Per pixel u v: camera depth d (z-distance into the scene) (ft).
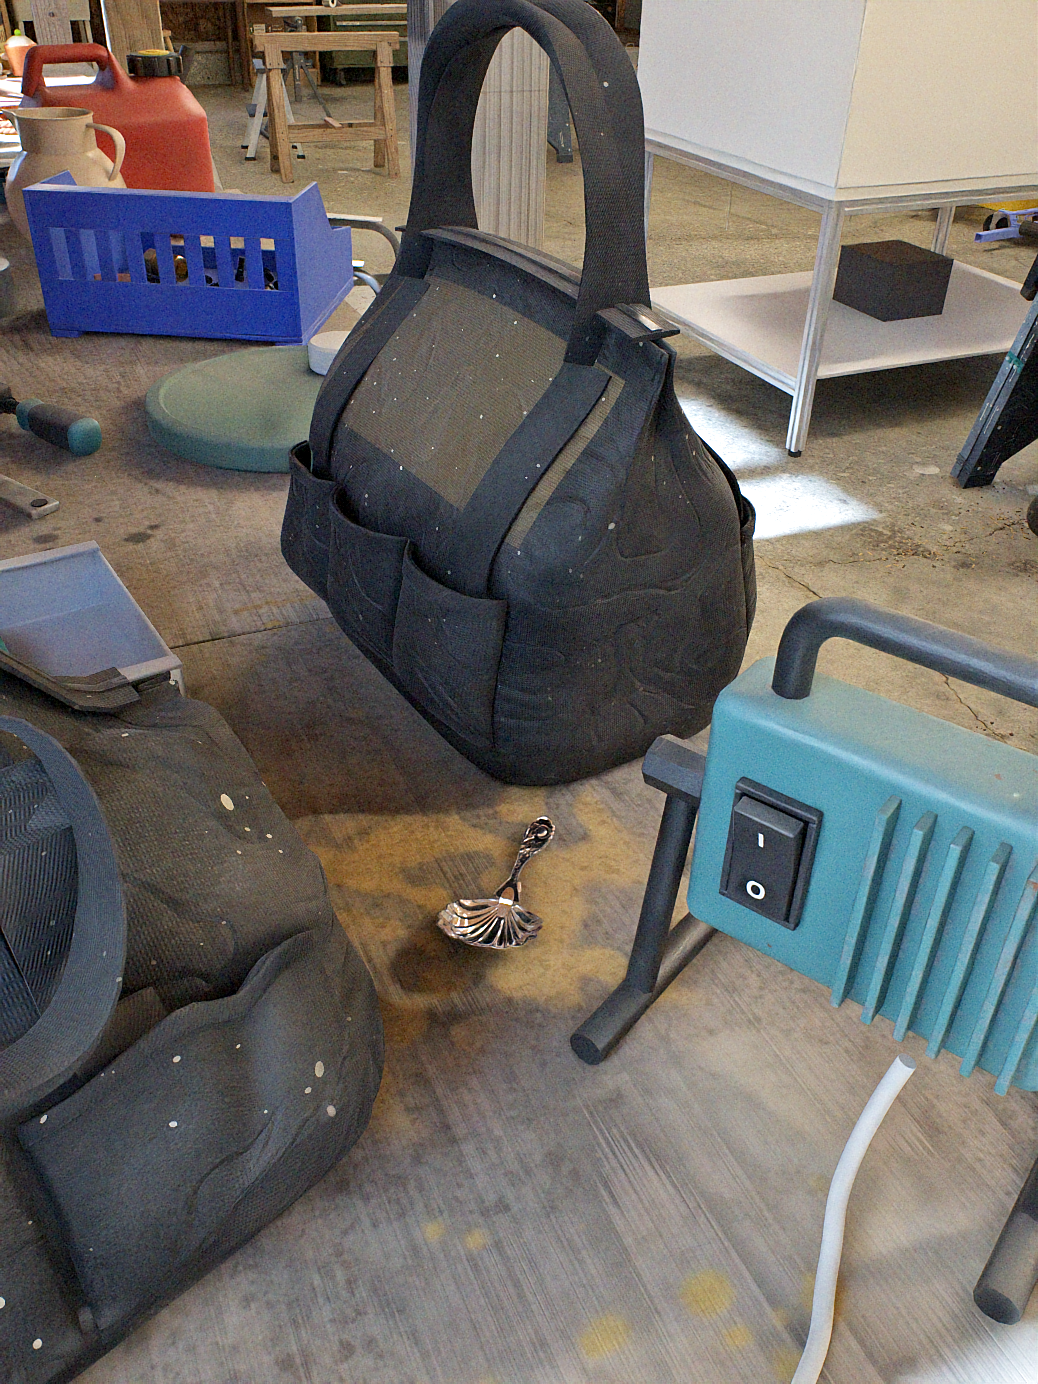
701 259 18.028
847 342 12.365
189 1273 1.255
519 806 2.051
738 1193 1.450
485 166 2.660
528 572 1.835
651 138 12.711
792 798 1.346
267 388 3.494
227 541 2.847
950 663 1.201
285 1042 1.252
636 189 1.751
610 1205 1.432
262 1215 1.298
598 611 1.893
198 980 1.247
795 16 10.244
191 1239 1.221
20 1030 1.187
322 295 4.202
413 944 1.778
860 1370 1.279
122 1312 1.212
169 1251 1.211
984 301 13.756
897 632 1.227
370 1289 1.340
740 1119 1.537
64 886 1.185
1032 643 8.906
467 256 2.110
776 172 10.954
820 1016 1.682
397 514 2.037
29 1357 1.164
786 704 1.339
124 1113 1.170
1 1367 1.147
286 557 2.366
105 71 5.113
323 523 2.238
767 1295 1.345
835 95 10.009
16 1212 1.142
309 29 32.220
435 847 1.958
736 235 19.351
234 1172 1.230
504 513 1.846
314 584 2.323
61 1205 1.165
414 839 1.974
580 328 1.792
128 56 5.219
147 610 2.570
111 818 1.222
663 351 1.739
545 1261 1.372
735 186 22.600
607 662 1.966
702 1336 1.305
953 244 19.195
